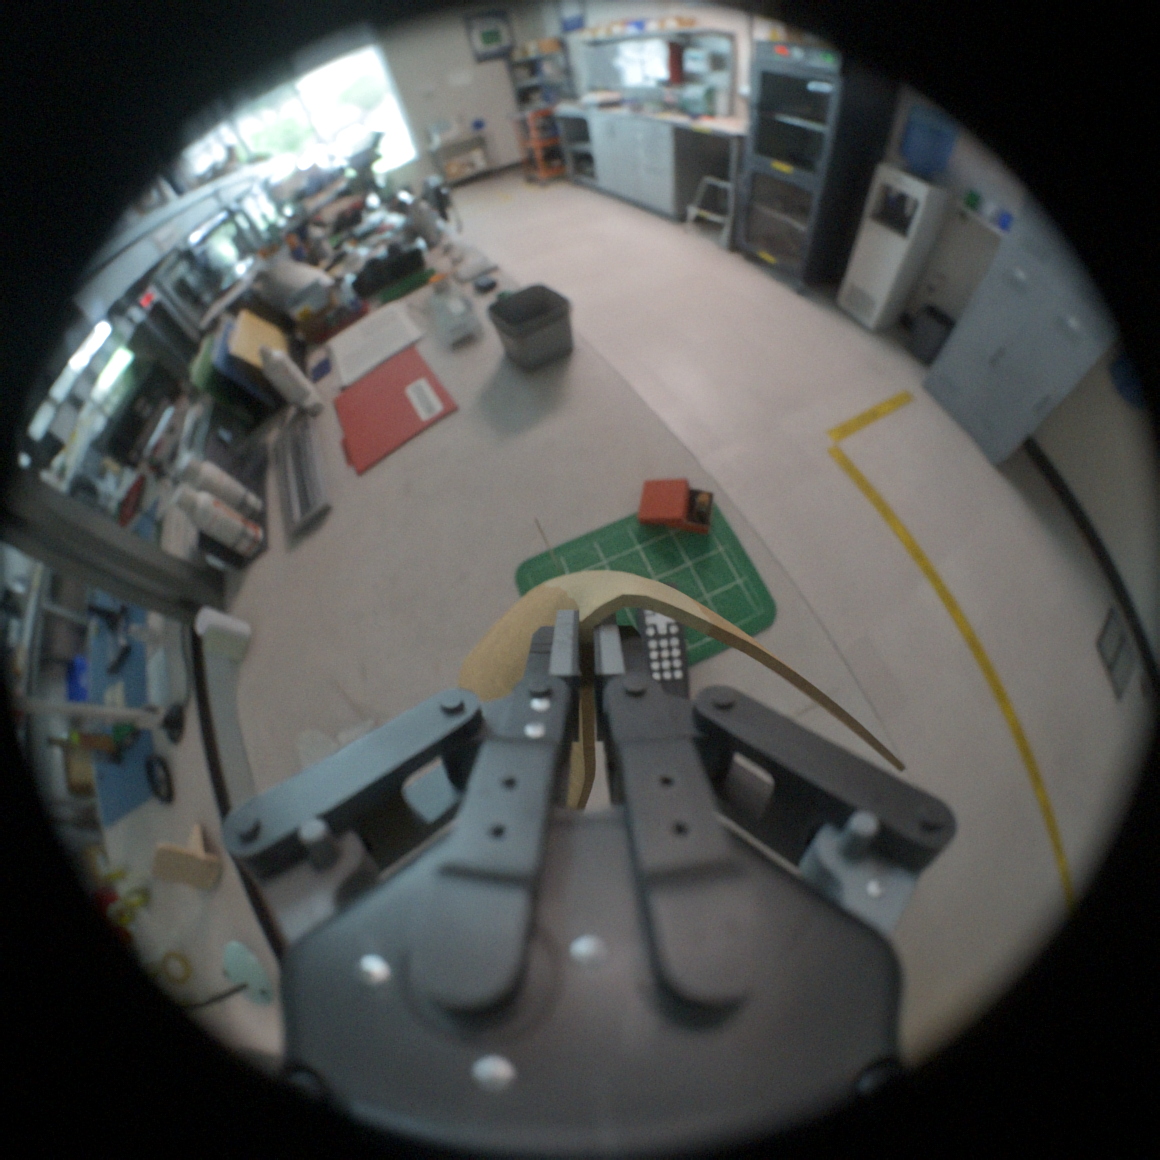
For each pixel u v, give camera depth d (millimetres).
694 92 1383
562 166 2901
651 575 524
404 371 747
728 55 1060
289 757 492
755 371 1672
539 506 584
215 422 760
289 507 646
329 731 501
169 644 604
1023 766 898
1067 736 870
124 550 389
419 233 962
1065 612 1050
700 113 1510
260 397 741
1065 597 1071
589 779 130
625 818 56
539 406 656
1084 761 796
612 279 2075
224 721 1381
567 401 652
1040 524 1212
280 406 793
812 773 58
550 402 656
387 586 571
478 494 606
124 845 436
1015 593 1140
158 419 979
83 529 305
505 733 72
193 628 619
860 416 1525
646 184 2188
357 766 61
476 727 78
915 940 766
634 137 1859
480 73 2175
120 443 822
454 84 2205
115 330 352
